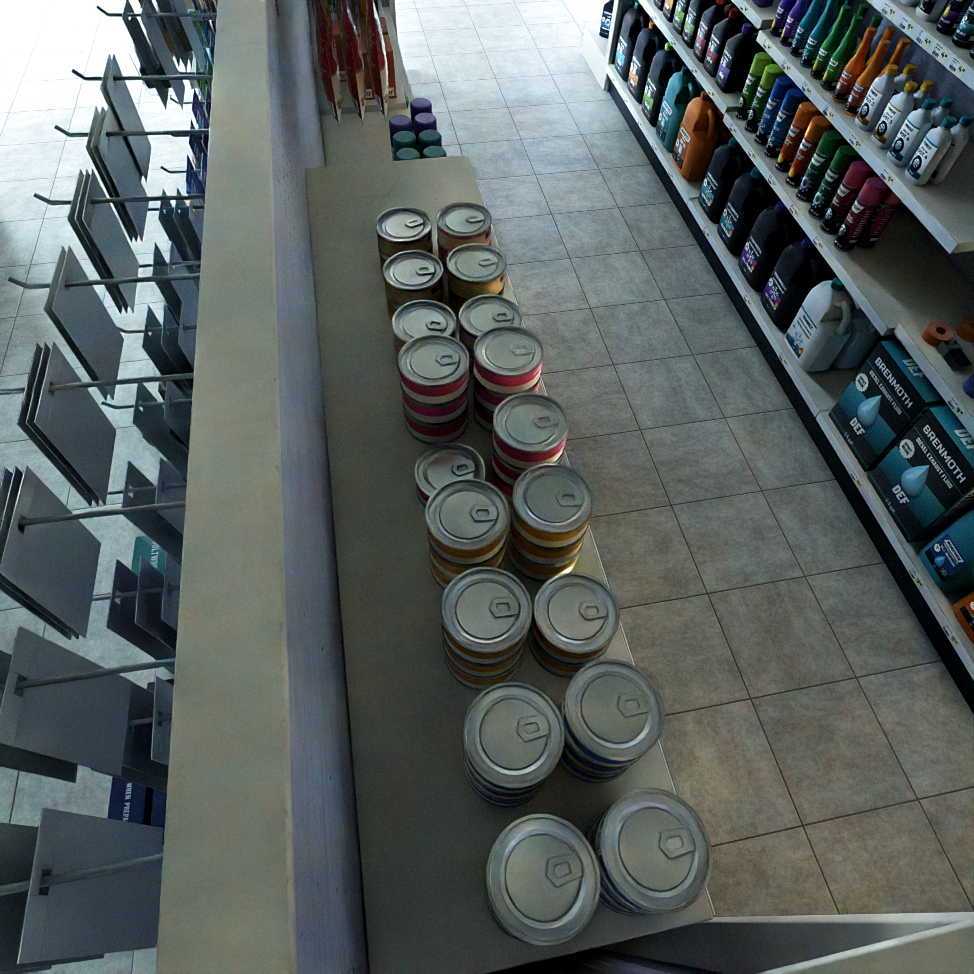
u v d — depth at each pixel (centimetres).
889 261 206.6
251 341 53.8
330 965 40.6
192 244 112.2
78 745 50.1
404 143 178.4
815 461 225.2
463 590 62.0
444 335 79.9
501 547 67.9
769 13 232.4
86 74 358.9
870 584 200.0
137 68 363.9
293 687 41.9
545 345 252.9
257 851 33.8
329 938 41.5
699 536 207.8
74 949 40.5
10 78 354.6
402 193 115.2
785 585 199.1
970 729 176.8
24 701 45.7
